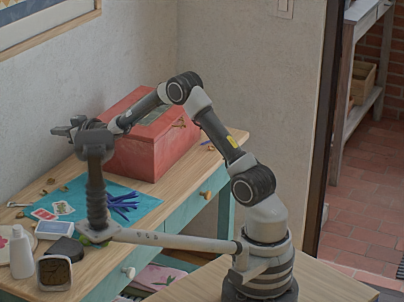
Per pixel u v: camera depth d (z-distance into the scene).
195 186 2.067
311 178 2.693
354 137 4.072
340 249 3.099
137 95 2.254
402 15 4.038
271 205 1.564
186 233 3.025
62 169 2.114
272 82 2.581
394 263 3.003
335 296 1.704
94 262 1.715
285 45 2.504
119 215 1.902
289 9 2.440
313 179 2.690
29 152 2.032
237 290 1.650
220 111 2.725
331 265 2.993
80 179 2.062
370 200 3.464
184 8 2.627
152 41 2.534
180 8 2.634
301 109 2.570
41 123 2.055
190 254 3.044
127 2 2.328
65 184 2.035
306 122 2.580
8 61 1.862
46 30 1.959
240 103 2.673
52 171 2.101
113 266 1.726
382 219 3.315
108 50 2.292
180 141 2.168
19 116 1.956
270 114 2.634
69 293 1.605
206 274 1.777
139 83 2.517
